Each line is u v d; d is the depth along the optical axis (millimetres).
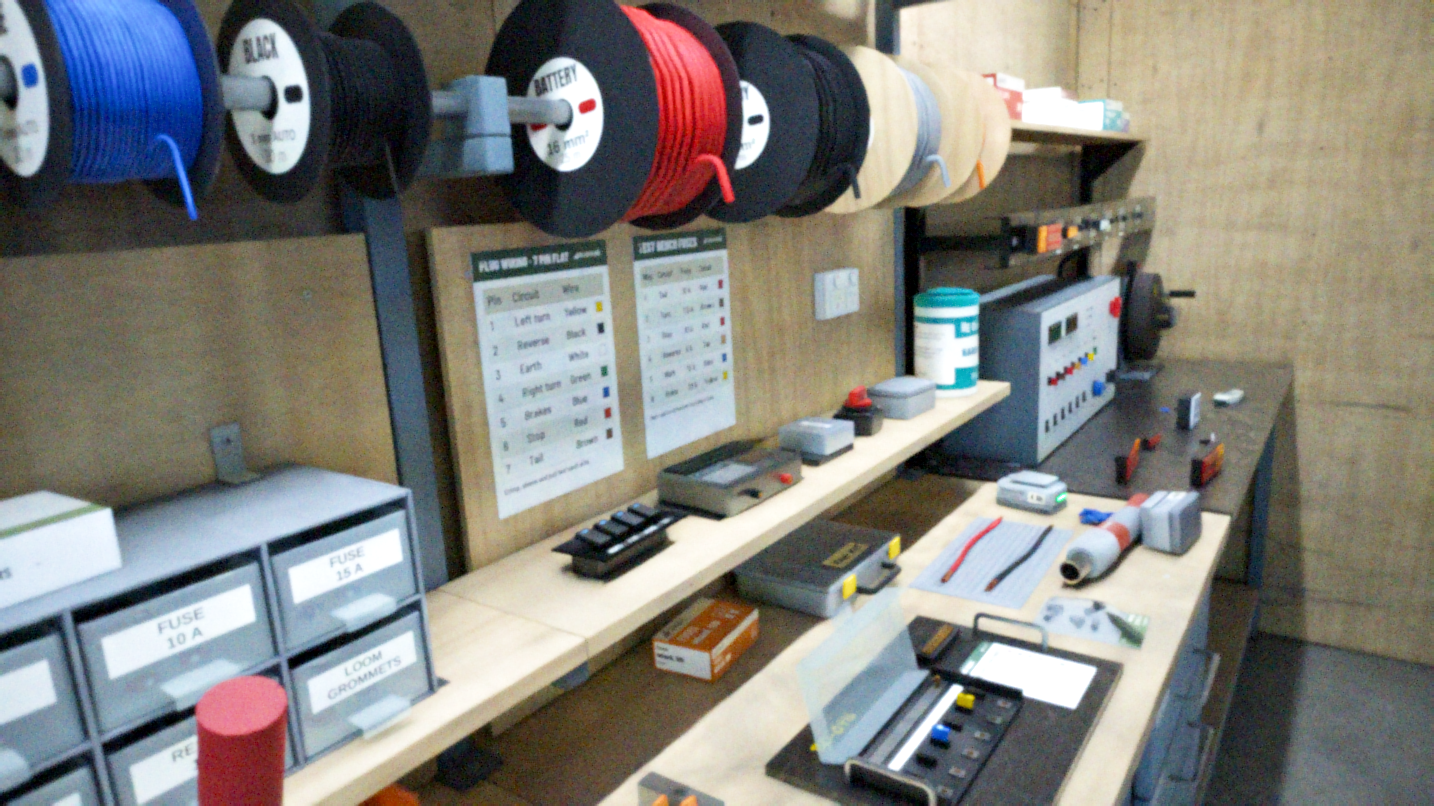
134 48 507
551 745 1018
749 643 1214
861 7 1730
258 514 660
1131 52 2868
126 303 688
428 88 639
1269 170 2722
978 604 1305
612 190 825
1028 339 1870
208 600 581
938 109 1322
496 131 748
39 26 463
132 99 505
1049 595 1321
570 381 1082
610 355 1136
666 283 1215
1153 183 2910
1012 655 1135
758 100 1036
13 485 639
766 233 1410
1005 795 877
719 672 1141
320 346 819
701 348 1293
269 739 317
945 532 1582
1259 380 2594
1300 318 2756
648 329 1193
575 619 857
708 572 971
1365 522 2769
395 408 888
